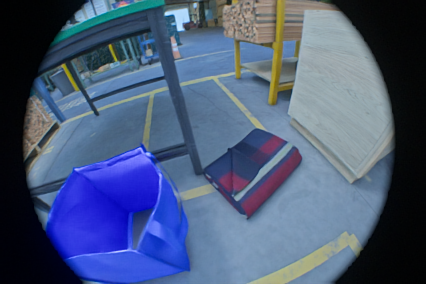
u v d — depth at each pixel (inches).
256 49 121.17
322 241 18.35
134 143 42.50
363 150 18.84
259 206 22.77
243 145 31.15
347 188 23.43
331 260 16.07
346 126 21.22
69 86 113.95
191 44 202.07
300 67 27.70
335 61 19.58
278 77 41.38
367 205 20.07
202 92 62.30
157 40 14.14
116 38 46.01
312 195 24.12
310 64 24.91
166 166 34.25
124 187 20.97
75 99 95.56
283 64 59.14
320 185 25.18
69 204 14.68
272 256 18.52
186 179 30.86
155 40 14.09
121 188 20.92
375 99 15.13
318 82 24.55
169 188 15.27
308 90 27.68
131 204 24.75
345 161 22.84
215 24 739.03
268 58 93.95
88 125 57.10
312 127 29.52
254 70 55.83
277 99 50.44
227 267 18.42
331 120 24.12
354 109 18.95
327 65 21.37
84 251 13.54
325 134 26.39
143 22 12.62
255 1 29.57
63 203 13.92
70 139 51.14
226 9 44.75
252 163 26.87
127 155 17.16
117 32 12.45
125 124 51.83
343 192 23.09
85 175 17.11
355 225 18.47
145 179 21.32
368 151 17.97
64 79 107.66
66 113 76.34
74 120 64.84
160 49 14.82
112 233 20.25
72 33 10.66
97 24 11.10
